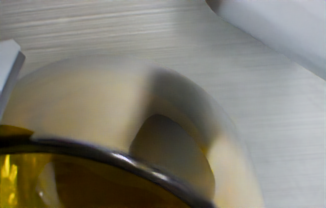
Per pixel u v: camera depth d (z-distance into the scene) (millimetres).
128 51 170
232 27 165
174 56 169
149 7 165
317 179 178
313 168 177
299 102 171
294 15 114
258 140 176
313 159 176
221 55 168
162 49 169
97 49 170
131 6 166
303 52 123
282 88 170
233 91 171
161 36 168
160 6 165
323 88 169
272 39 125
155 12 166
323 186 179
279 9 115
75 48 171
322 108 171
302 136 174
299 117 172
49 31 170
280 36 122
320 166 177
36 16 168
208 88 172
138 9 166
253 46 167
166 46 169
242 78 170
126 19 167
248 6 118
